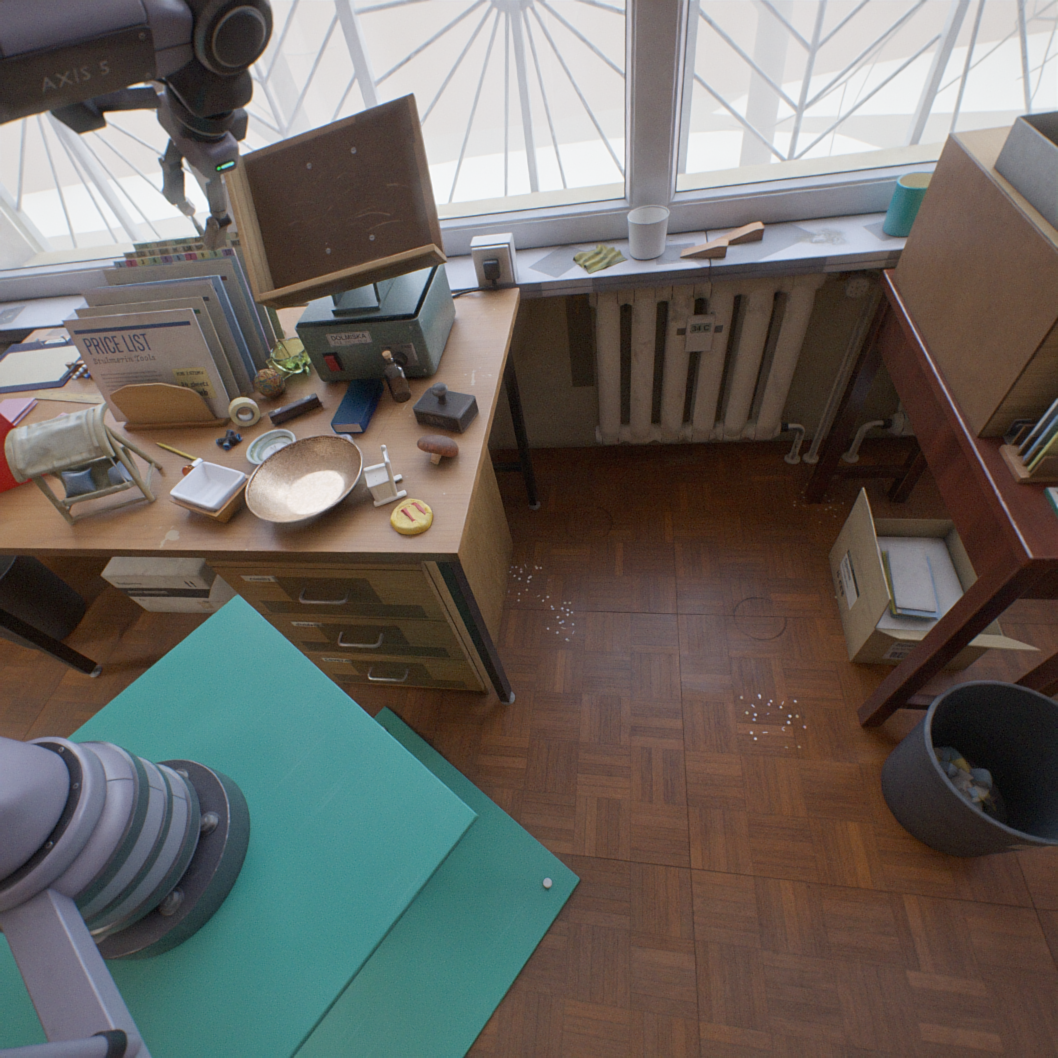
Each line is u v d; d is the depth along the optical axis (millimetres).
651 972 1072
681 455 1883
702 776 1269
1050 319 715
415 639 1212
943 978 1004
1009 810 1127
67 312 1618
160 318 1041
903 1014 983
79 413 961
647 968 1077
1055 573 784
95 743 566
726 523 1685
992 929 1034
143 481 1076
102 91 323
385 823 644
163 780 584
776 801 1216
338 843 639
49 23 281
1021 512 772
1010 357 788
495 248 1238
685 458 1872
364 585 1047
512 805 1295
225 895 619
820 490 1628
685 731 1335
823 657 1391
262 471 983
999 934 1028
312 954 577
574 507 1817
